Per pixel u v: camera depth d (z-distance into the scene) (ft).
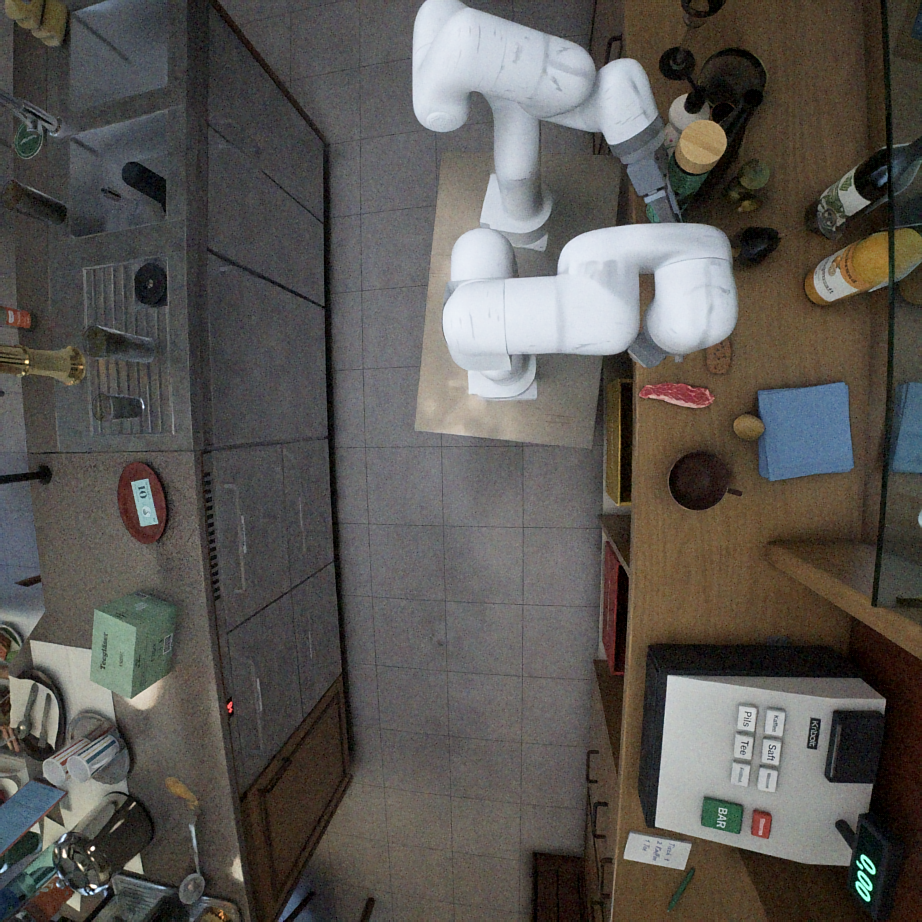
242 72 3.940
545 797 6.366
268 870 4.303
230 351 3.990
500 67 1.582
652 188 2.026
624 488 5.374
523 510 6.032
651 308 1.552
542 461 5.932
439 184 3.250
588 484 5.859
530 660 6.207
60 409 3.664
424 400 3.420
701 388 2.767
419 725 6.592
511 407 3.317
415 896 6.929
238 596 4.086
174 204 3.300
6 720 4.703
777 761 2.387
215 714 3.670
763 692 2.432
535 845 6.471
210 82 3.536
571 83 1.667
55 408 3.678
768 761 2.407
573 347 1.487
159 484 3.491
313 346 5.545
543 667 6.185
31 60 3.423
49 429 3.706
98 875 3.408
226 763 3.711
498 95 1.716
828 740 2.312
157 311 3.435
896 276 2.037
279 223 4.704
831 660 2.614
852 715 2.230
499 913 6.697
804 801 2.376
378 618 6.532
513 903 6.636
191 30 3.200
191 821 3.691
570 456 5.865
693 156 1.990
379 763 6.776
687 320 1.350
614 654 4.795
